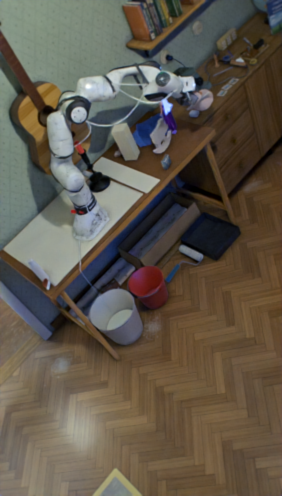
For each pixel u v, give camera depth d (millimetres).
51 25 2512
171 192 3529
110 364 2985
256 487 2266
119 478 2522
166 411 2662
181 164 2674
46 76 2598
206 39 3277
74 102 2132
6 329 3493
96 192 2766
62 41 2586
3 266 2859
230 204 3464
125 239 3395
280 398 2483
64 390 2988
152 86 2248
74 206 2528
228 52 3277
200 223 3440
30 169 2741
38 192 2833
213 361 2747
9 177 2672
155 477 2462
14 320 3521
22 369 3211
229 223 3274
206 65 3260
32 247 2671
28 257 2630
